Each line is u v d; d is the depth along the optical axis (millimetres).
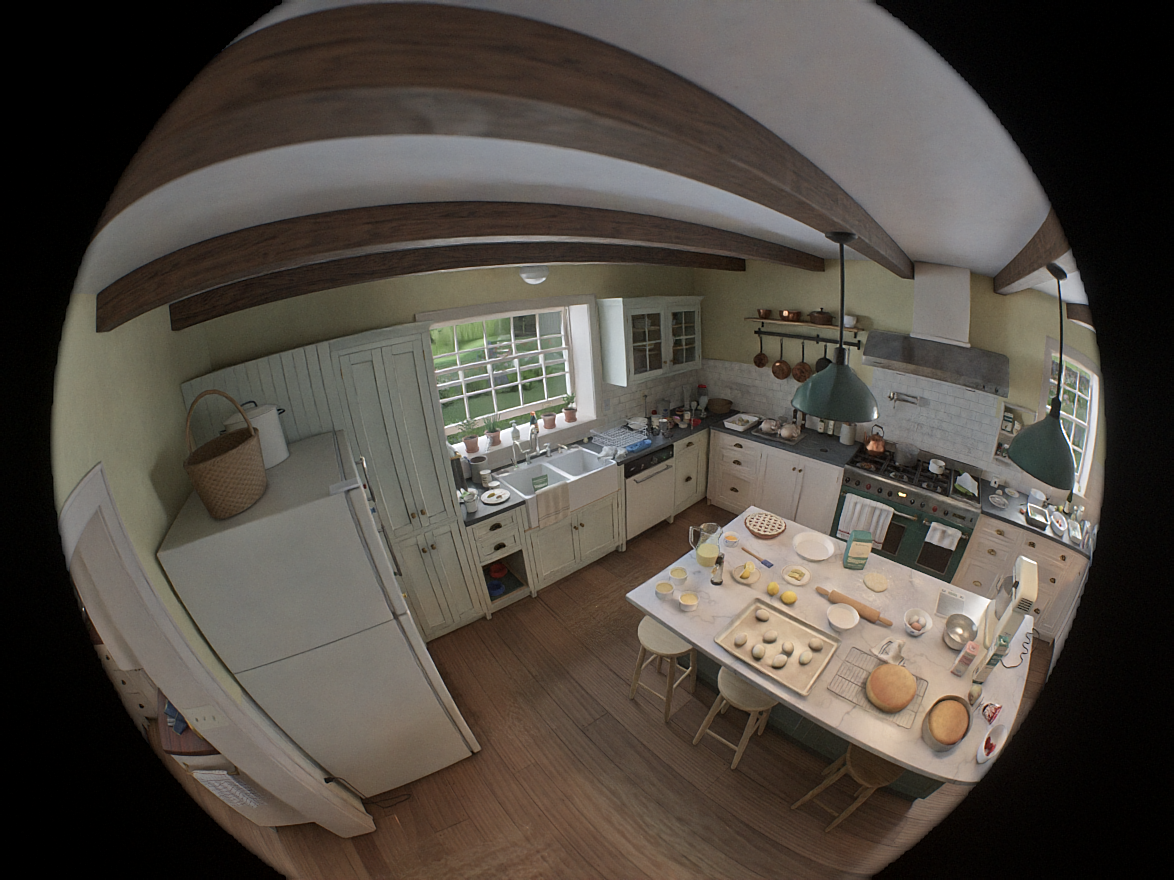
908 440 2608
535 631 2600
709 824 1167
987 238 800
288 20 110
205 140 156
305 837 857
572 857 1078
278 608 945
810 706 984
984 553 1701
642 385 3934
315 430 1652
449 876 910
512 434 3205
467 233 1096
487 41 248
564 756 1659
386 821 1161
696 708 1872
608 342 3381
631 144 453
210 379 1256
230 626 833
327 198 727
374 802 1256
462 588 2509
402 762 1359
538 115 346
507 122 356
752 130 523
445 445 2206
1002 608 864
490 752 1679
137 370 733
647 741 1710
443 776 1503
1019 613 702
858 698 943
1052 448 491
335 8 137
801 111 452
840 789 1112
